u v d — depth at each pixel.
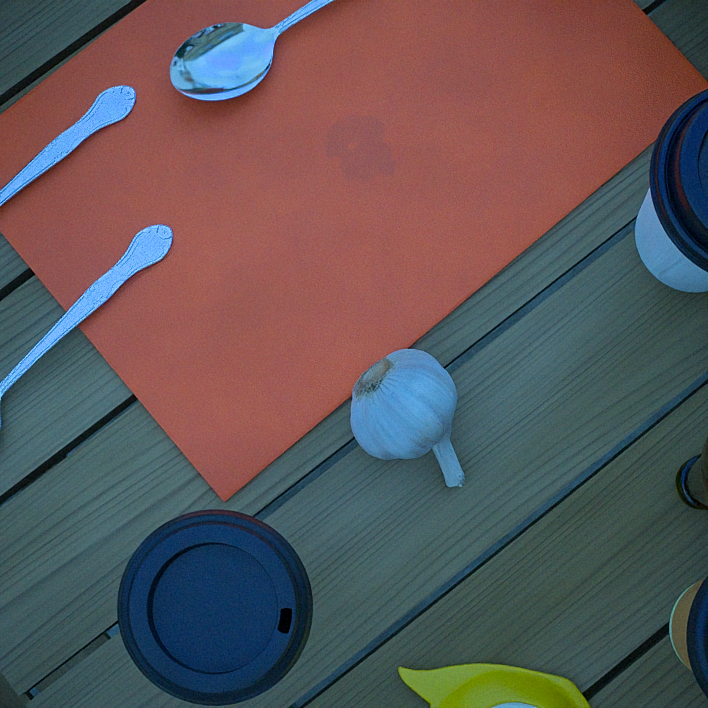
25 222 0.703
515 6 0.729
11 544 0.681
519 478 0.693
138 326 0.697
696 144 0.593
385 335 0.700
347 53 0.722
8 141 0.710
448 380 0.656
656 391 0.702
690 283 0.679
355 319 0.700
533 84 0.723
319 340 0.698
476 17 0.727
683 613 0.635
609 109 0.722
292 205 0.709
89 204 0.706
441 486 0.692
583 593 0.685
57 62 0.730
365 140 0.715
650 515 0.692
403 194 0.711
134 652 0.571
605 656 0.681
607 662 0.680
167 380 0.693
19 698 0.942
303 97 0.718
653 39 0.729
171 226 0.705
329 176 0.711
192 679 0.562
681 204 0.596
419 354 0.667
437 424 0.643
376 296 0.703
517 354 0.703
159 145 0.711
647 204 0.663
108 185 0.707
